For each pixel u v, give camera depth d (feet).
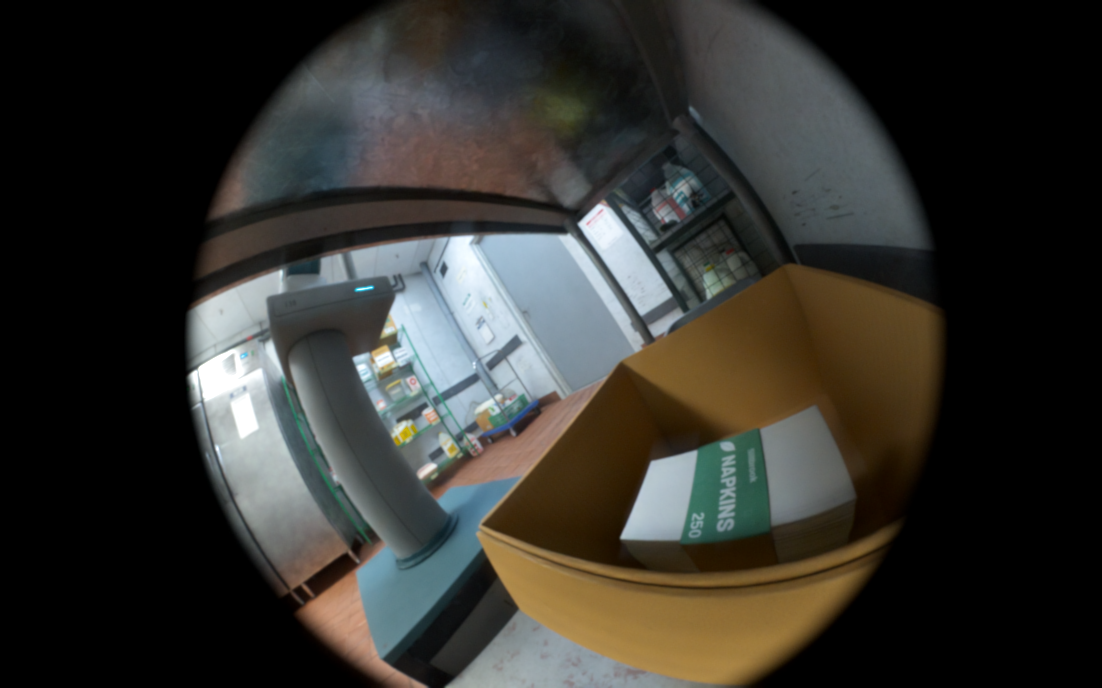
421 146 0.862
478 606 0.670
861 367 0.291
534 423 7.547
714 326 0.890
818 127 0.429
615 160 2.098
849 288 0.262
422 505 1.193
